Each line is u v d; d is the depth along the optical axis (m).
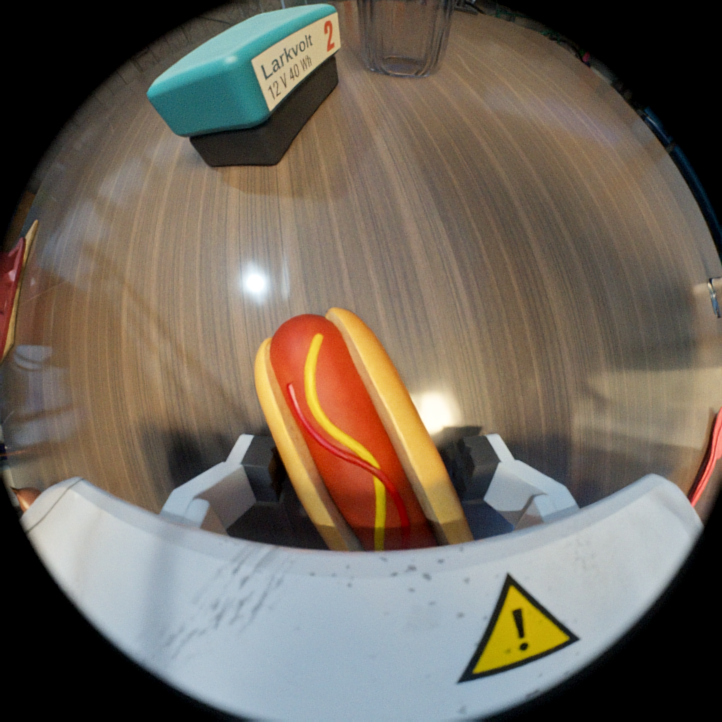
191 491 0.057
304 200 0.109
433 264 0.106
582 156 0.110
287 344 0.073
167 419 0.104
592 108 0.118
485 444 0.082
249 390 0.104
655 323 0.100
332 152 0.112
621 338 0.101
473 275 0.105
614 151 0.112
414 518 0.072
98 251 0.114
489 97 0.115
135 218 0.114
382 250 0.106
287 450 0.072
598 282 0.103
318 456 0.073
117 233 0.114
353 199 0.109
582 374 0.100
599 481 0.095
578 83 0.124
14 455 0.106
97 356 0.108
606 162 0.110
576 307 0.103
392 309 0.105
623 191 0.108
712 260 0.101
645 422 0.096
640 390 0.098
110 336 0.108
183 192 0.113
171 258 0.110
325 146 0.112
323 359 0.073
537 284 0.104
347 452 0.070
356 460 0.069
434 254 0.106
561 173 0.109
